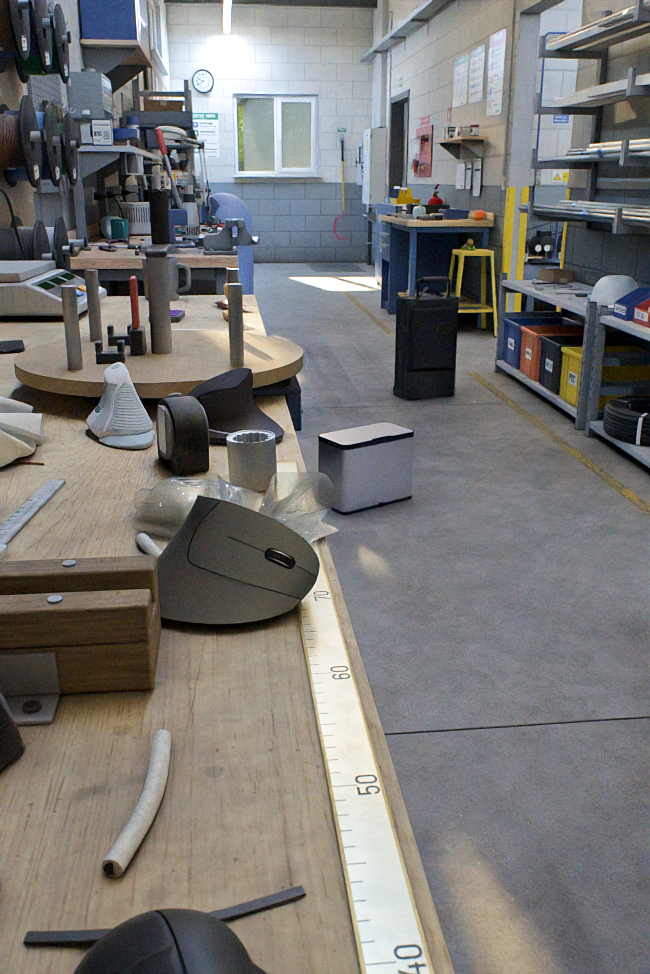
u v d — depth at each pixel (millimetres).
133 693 489
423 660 2291
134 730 456
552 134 7470
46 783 415
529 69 6436
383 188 11712
